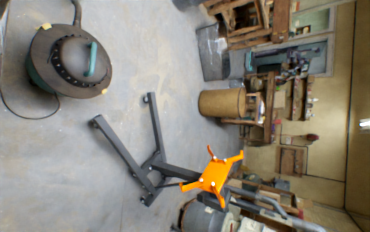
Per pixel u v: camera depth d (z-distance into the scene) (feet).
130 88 4.612
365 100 12.441
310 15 26.352
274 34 9.011
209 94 7.824
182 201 7.396
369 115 12.257
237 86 11.664
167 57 5.906
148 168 4.779
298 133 14.726
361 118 12.489
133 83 4.690
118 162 4.422
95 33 3.707
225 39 7.785
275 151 15.672
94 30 3.685
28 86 2.809
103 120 3.506
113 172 4.311
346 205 12.586
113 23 4.062
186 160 7.483
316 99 13.760
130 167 4.296
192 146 7.887
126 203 4.732
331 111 13.533
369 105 12.298
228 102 7.160
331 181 13.192
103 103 3.965
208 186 3.277
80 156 3.591
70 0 3.258
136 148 4.928
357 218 11.420
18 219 2.801
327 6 9.931
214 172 3.601
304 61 13.493
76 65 2.268
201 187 3.294
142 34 4.864
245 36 9.929
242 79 11.314
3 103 2.574
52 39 2.219
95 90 2.770
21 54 2.713
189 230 6.620
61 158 3.287
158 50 5.486
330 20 13.993
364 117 12.400
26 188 2.865
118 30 4.190
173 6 6.024
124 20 4.321
